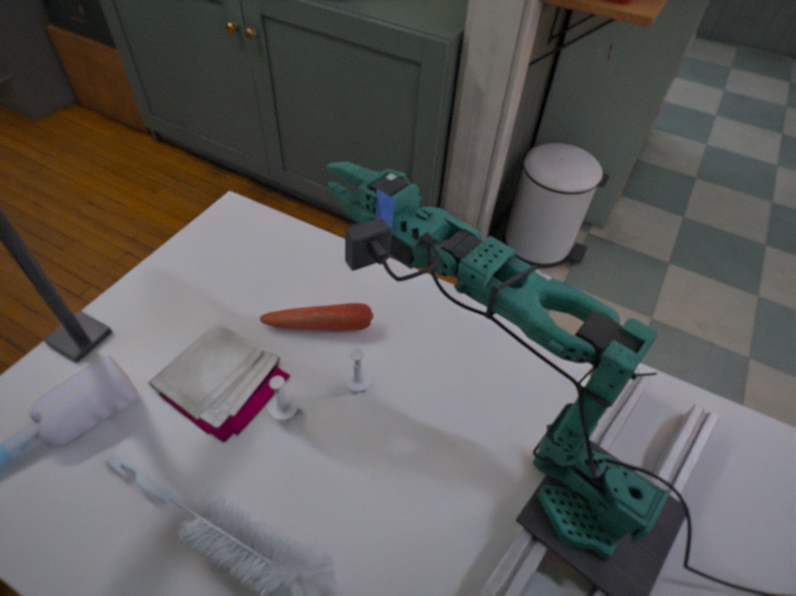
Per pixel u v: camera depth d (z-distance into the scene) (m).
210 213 0.903
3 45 2.147
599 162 1.876
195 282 0.798
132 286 0.788
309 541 0.564
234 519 0.529
